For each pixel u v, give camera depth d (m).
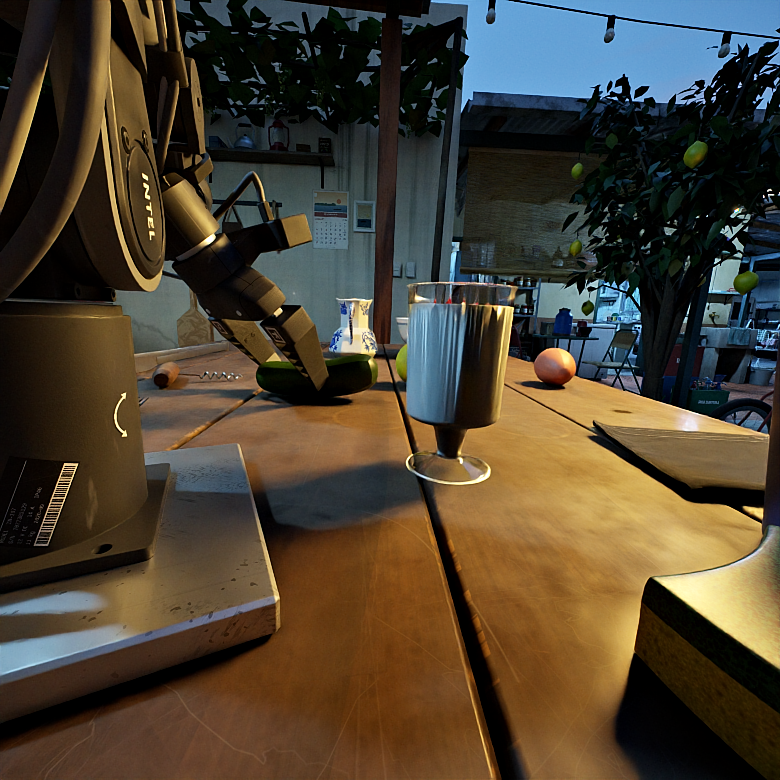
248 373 0.600
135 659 0.099
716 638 0.092
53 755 0.084
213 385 0.496
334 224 3.065
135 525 0.140
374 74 2.374
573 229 3.201
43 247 0.099
